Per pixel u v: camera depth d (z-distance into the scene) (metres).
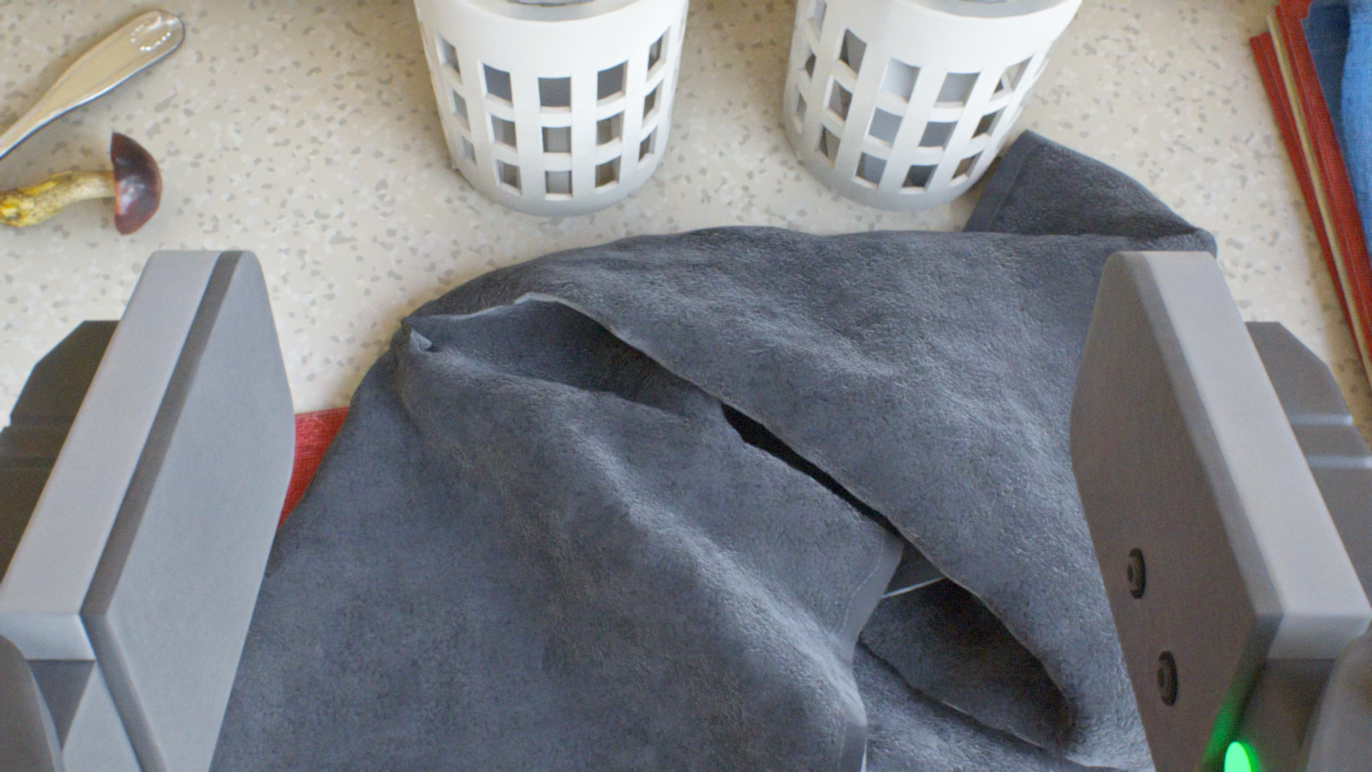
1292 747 0.083
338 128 0.565
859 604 0.474
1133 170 0.580
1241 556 0.087
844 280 0.509
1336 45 0.584
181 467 0.096
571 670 0.478
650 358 0.509
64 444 0.094
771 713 0.436
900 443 0.466
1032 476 0.471
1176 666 0.098
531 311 0.524
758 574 0.469
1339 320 0.560
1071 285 0.516
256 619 0.475
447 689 0.478
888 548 0.474
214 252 0.110
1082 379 0.121
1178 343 0.102
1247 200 0.578
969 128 0.513
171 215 0.546
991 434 0.473
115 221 0.520
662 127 0.543
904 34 0.464
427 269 0.545
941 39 0.461
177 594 0.095
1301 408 0.103
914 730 0.468
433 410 0.496
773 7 0.599
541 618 0.485
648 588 0.456
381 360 0.516
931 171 0.561
